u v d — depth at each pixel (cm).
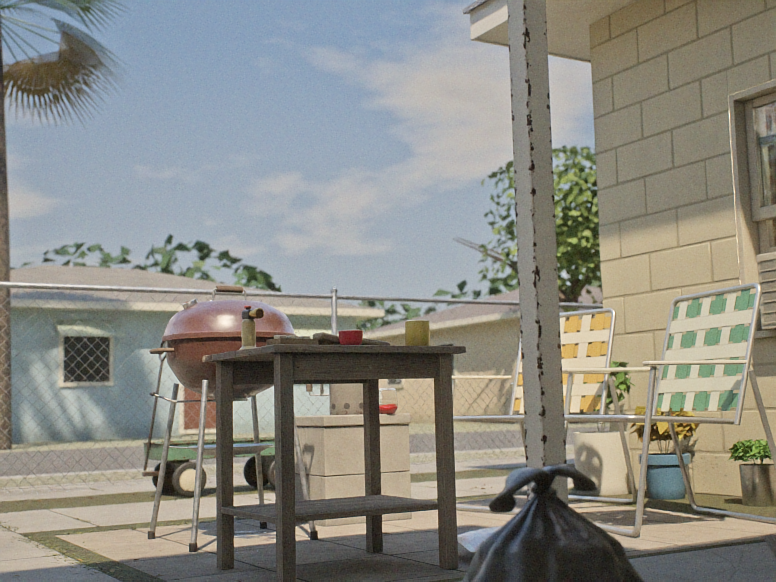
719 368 377.1
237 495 549.3
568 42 594.1
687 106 502.3
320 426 413.9
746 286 374.5
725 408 367.0
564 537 153.7
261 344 353.0
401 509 282.0
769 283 446.3
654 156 520.0
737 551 303.4
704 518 390.8
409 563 295.7
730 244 476.0
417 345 290.8
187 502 515.3
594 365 452.8
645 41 528.7
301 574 281.3
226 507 293.1
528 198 208.3
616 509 429.2
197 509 336.3
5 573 298.7
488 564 154.2
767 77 461.9
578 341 464.4
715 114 487.0
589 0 533.2
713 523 373.7
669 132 511.8
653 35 524.0
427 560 301.2
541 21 213.9
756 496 428.6
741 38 475.3
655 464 467.3
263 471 593.8
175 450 543.0
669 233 509.2
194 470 547.8
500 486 562.5
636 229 529.0
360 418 404.5
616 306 539.7
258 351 268.6
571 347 466.6
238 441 561.3
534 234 206.5
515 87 213.5
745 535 339.1
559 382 205.4
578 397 453.9
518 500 479.7
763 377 457.4
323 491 395.5
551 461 202.0
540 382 203.0
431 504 287.2
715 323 387.0
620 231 539.4
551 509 157.9
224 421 298.7
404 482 412.5
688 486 412.1
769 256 447.2
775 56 458.5
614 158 545.4
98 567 303.9
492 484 578.0
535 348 204.6
